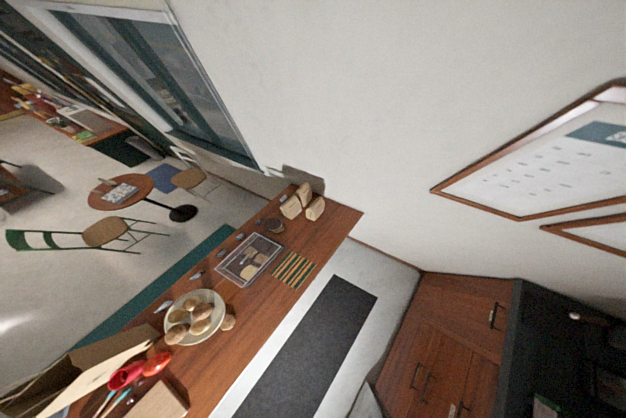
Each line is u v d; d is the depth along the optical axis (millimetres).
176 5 429
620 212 366
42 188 2374
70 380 552
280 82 486
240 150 1327
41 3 670
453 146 412
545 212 440
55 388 519
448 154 437
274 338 1381
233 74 545
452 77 303
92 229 1503
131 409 586
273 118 646
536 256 629
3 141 3040
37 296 1598
